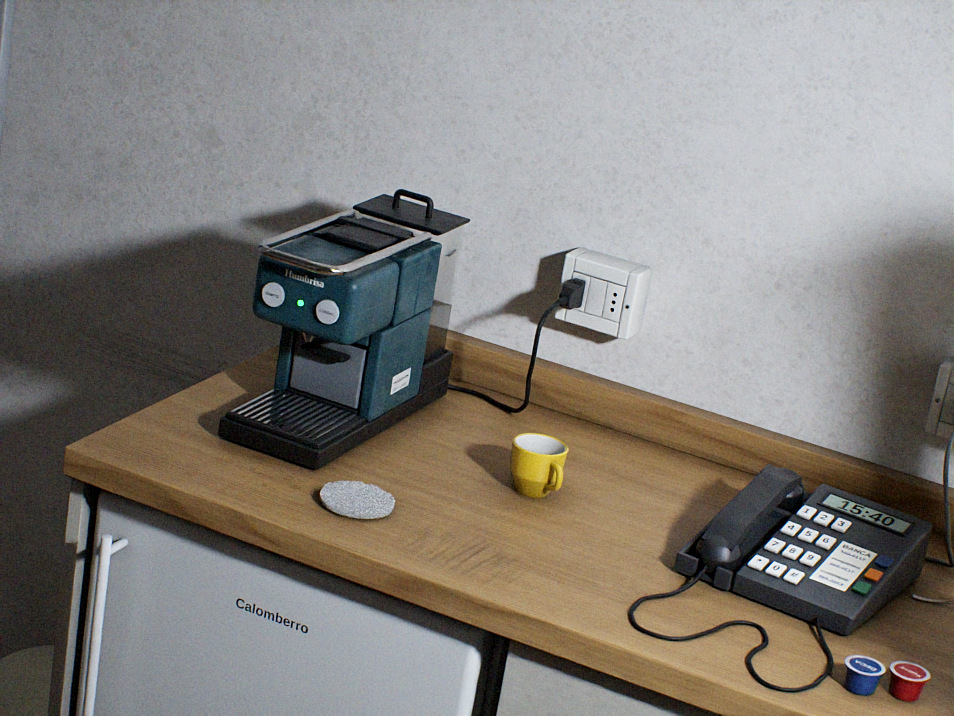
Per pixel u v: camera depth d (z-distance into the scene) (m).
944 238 2.510
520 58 2.681
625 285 2.645
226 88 2.868
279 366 2.577
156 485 2.374
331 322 2.429
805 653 2.228
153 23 2.892
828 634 2.277
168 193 2.946
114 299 3.027
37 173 3.031
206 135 2.899
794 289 2.603
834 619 2.274
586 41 2.639
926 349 2.551
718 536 2.344
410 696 2.334
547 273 2.736
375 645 2.337
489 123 2.720
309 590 2.356
